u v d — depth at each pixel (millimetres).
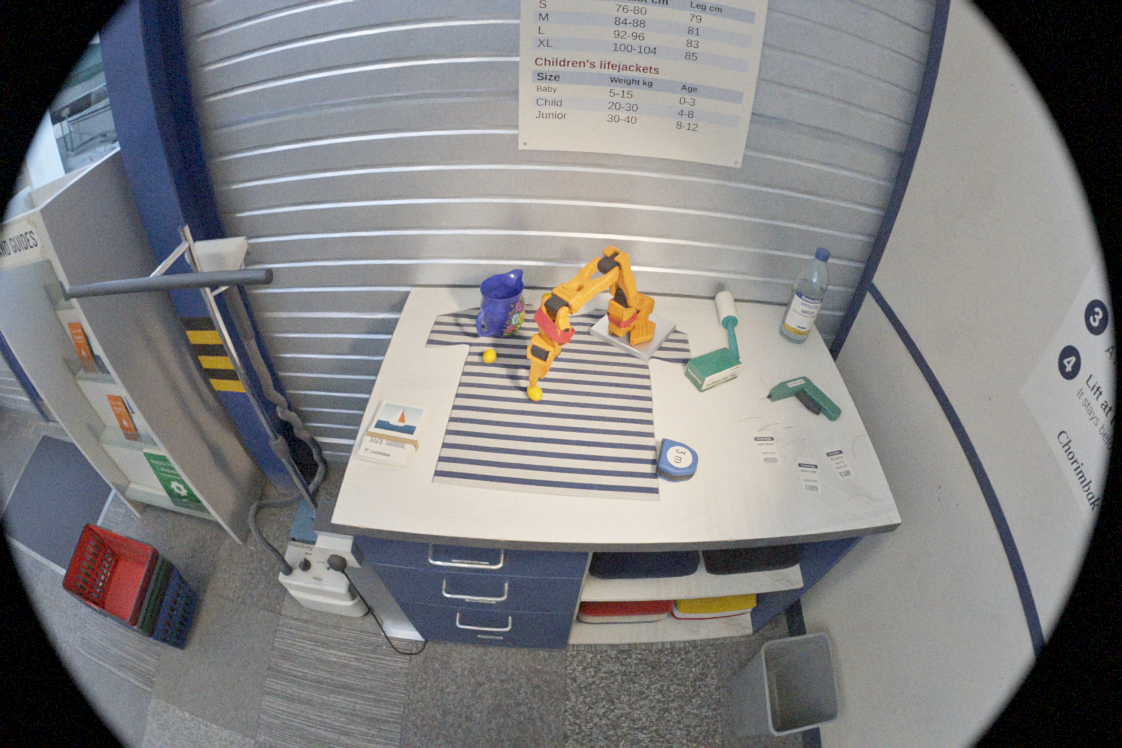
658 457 895
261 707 1176
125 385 1010
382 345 1437
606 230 1165
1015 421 618
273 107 918
